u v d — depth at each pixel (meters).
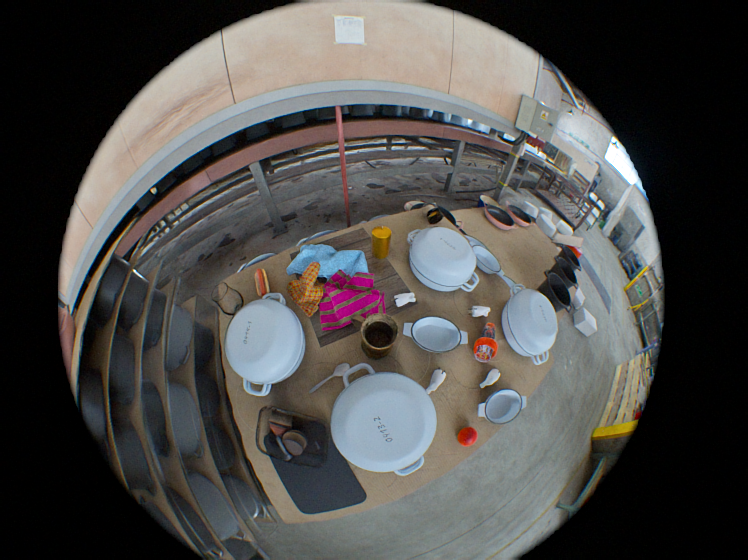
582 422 0.478
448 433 0.372
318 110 1.088
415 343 0.509
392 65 0.400
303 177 2.339
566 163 2.616
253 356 0.357
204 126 0.366
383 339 0.492
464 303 0.567
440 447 0.354
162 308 0.355
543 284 0.660
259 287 0.597
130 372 0.166
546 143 2.954
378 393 0.319
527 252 0.906
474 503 0.455
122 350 0.161
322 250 0.644
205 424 0.437
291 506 0.259
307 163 1.214
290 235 1.524
